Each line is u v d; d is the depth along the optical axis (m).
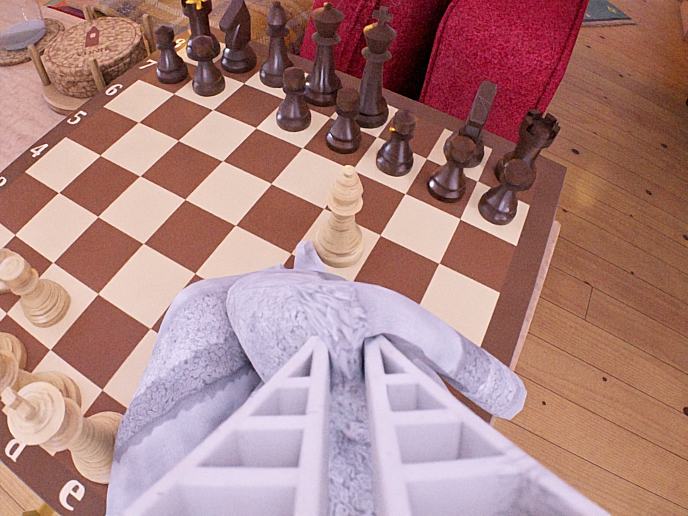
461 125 0.323
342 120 0.279
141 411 0.155
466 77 0.444
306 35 0.568
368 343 0.095
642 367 1.045
